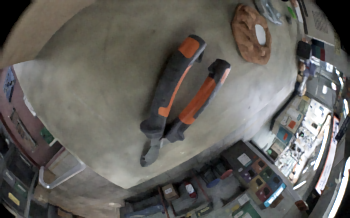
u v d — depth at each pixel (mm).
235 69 137
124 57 89
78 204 1677
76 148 117
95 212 2131
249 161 1738
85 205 1770
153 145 144
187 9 75
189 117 125
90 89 92
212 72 105
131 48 86
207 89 112
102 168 152
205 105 121
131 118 127
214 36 102
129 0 53
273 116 2409
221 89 148
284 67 178
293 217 557
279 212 856
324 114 1298
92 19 52
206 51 111
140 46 88
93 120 110
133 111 123
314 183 619
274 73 173
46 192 653
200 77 128
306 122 2505
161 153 175
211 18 86
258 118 2026
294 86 2235
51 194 1192
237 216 1275
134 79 105
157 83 116
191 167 1989
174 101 135
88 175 1284
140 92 115
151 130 117
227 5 75
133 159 163
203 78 130
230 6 76
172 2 66
